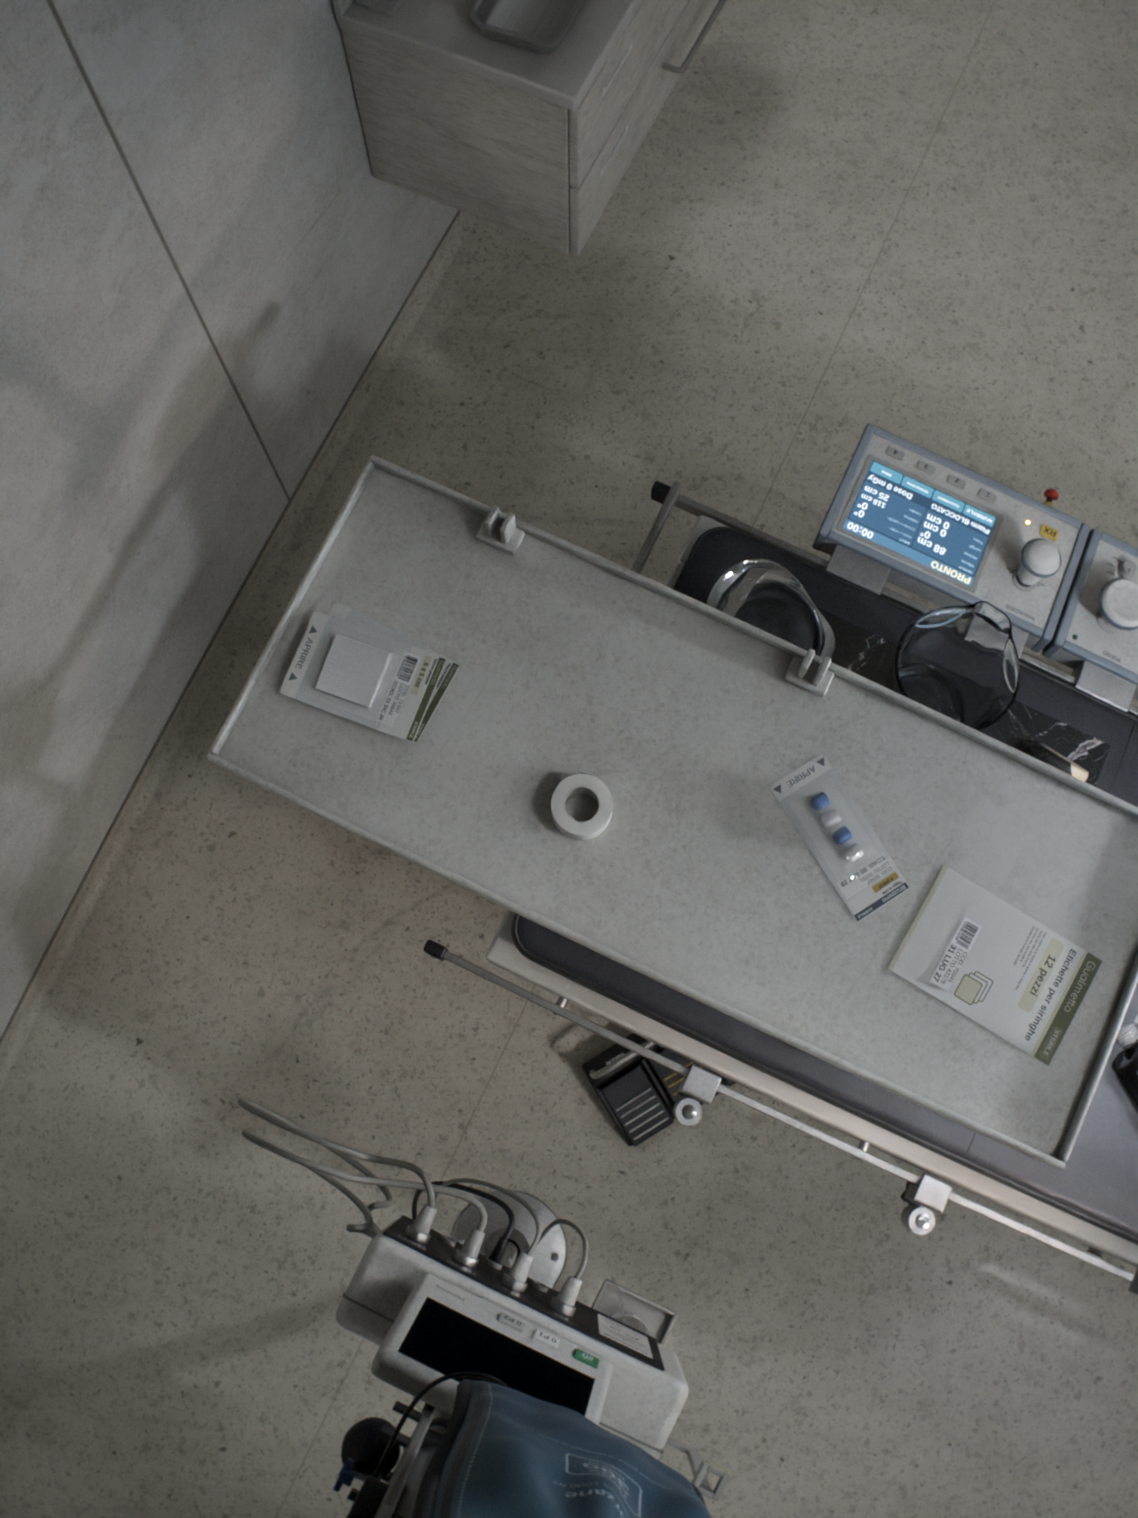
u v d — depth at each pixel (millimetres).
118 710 2328
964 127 2911
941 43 2966
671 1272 2379
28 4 1299
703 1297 2369
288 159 2006
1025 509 1847
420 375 2774
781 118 2915
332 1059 2469
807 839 1077
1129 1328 2342
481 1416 826
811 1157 2422
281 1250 2392
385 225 2477
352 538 1138
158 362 1928
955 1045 1041
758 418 2746
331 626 1107
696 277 2821
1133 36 2979
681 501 1847
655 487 1847
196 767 2593
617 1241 2392
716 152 2894
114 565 2082
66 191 1527
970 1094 1032
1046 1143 1023
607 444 2735
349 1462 939
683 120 2914
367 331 2638
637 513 2701
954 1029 1043
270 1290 2376
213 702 2621
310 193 2130
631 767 1092
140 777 2542
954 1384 2326
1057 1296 2358
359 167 2254
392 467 1139
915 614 1732
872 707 1102
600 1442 832
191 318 1959
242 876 2545
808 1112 1647
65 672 2081
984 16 2987
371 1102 2451
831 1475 2293
